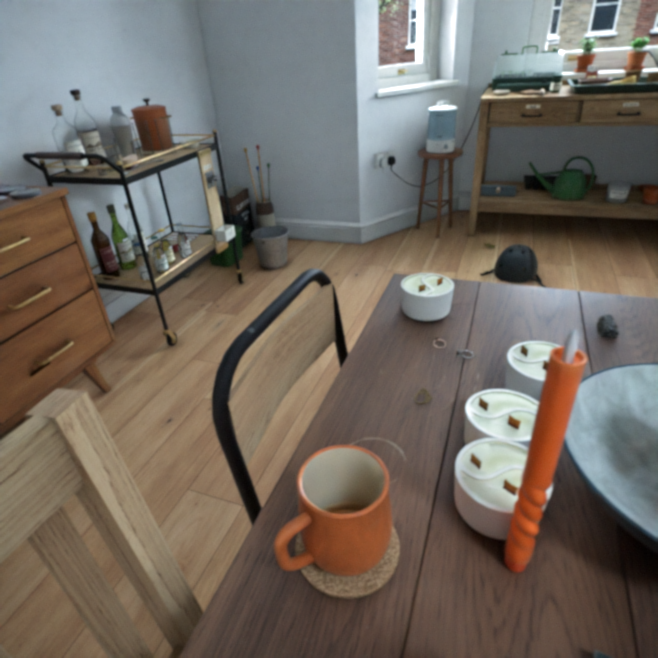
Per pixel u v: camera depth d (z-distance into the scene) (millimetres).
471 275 2585
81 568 421
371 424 591
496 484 440
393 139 2919
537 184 3047
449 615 392
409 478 516
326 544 387
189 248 2287
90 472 396
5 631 1126
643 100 2394
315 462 426
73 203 2107
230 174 3182
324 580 420
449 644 374
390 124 2859
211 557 1255
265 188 3143
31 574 1247
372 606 402
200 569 1228
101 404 1839
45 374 1577
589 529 450
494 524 430
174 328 2306
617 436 505
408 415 601
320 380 1877
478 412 521
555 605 393
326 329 848
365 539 383
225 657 376
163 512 1388
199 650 382
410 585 416
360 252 2964
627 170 3041
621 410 517
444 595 406
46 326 1556
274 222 3144
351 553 387
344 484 461
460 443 554
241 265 2913
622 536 441
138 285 2069
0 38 1721
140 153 2199
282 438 1616
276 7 2552
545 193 2994
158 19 2433
